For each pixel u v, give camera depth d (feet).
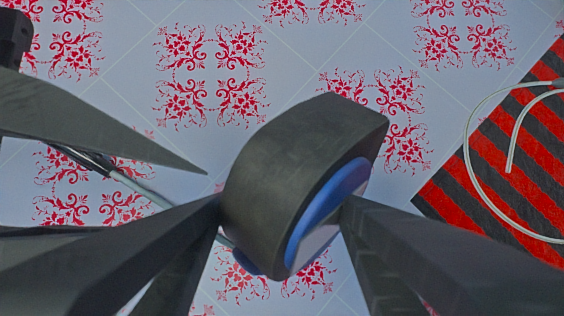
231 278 0.971
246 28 1.115
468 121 1.086
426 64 1.132
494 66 1.147
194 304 0.953
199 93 1.065
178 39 1.093
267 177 0.291
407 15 1.161
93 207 0.983
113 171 0.965
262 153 0.302
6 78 0.282
